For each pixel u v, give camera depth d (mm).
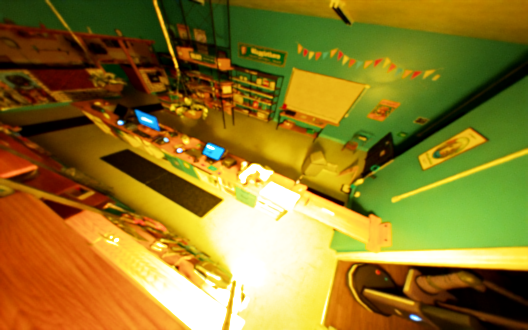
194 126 4565
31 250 429
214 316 605
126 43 6276
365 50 3220
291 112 4749
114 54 6197
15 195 540
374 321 1724
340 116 4567
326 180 3531
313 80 4176
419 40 2791
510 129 1212
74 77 4233
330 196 3146
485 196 1057
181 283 667
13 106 3729
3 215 486
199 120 4918
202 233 2190
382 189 2292
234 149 3946
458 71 2850
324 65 3757
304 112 5021
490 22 1787
